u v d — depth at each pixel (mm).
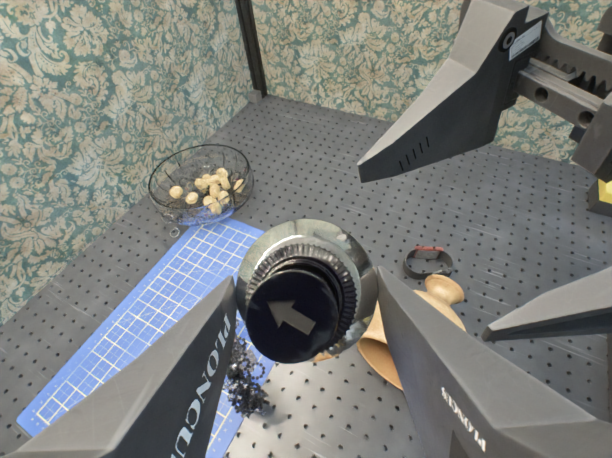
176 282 564
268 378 457
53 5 452
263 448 404
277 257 75
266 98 947
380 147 118
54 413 442
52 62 475
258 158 772
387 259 570
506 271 539
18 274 532
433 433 69
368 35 698
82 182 579
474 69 116
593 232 577
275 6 748
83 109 538
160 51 629
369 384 444
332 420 419
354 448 398
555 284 518
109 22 527
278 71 881
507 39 111
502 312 495
